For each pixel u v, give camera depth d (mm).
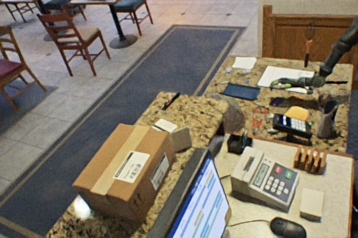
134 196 733
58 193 2322
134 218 767
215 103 1134
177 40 4042
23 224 2154
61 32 4946
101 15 5355
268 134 1405
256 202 976
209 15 4516
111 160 816
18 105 3443
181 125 1071
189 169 677
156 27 4508
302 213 905
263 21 2567
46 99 3439
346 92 1538
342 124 1374
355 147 2174
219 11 4570
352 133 2279
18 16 6190
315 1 2308
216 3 4849
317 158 1014
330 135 1329
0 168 2661
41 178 2478
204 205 708
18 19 6027
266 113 1519
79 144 2728
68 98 3373
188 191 635
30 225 2137
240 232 907
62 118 3091
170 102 1167
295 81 1414
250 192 973
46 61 4241
